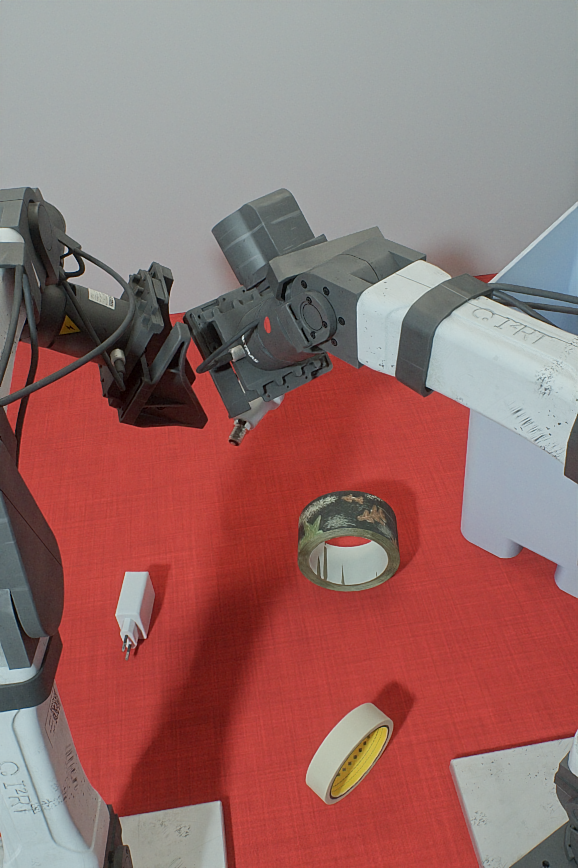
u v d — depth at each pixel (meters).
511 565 0.880
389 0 1.024
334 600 0.857
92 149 1.099
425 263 0.482
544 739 0.725
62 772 0.471
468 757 0.700
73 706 0.776
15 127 1.061
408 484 0.984
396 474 0.998
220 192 1.174
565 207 1.285
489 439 0.776
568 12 1.069
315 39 1.044
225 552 0.916
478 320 0.427
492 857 0.635
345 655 0.804
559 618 0.824
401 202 1.233
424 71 1.096
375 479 0.993
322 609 0.849
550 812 0.659
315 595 0.863
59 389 1.169
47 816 0.468
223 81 1.063
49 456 1.057
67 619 0.855
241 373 0.643
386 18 1.039
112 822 0.544
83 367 1.208
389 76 1.093
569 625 0.817
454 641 0.810
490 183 1.233
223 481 1.005
